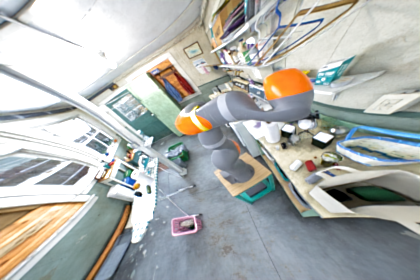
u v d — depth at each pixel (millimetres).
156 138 3840
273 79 270
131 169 2895
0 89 1278
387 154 591
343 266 912
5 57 923
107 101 2586
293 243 1018
